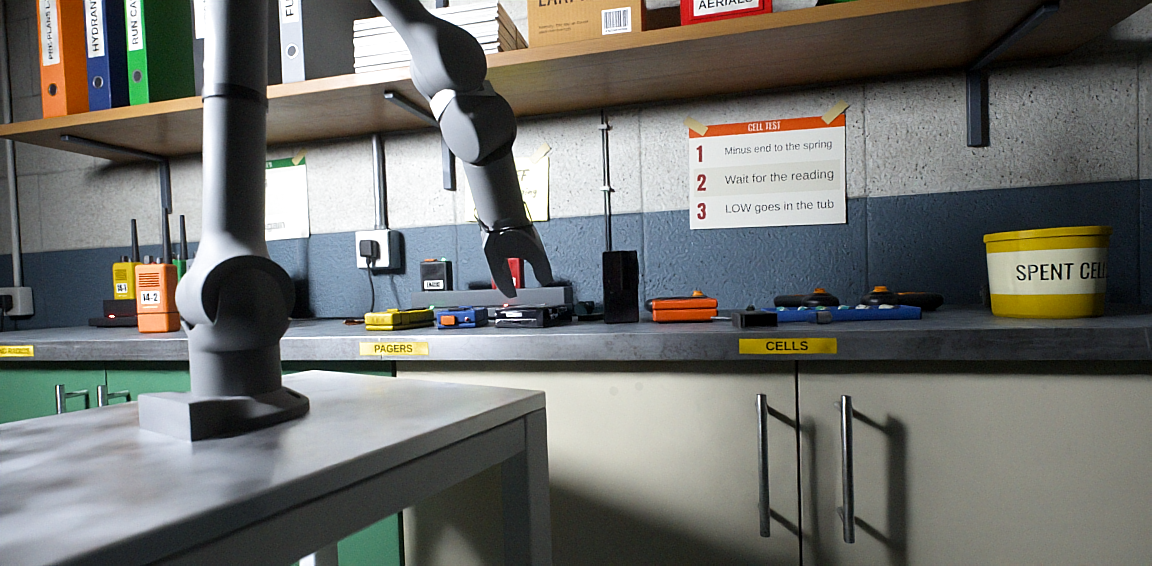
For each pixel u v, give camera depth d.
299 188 1.302
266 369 0.438
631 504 0.697
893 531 0.625
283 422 0.426
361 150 1.261
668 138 1.094
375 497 0.344
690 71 0.940
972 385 0.601
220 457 0.340
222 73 0.426
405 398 0.503
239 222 0.430
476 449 0.429
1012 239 0.671
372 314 0.841
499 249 0.698
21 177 1.522
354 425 0.409
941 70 0.978
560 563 0.723
